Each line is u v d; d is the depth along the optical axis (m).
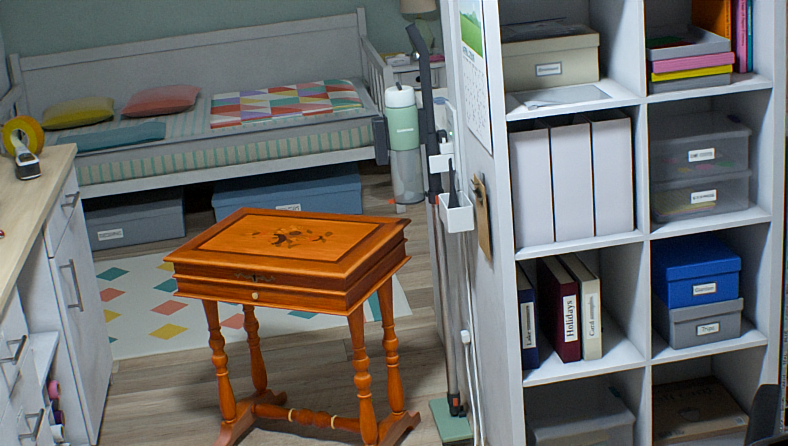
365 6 6.030
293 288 2.989
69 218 3.458
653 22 3.014
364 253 3.013
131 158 5.108
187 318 4.389
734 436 3.065
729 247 3.119
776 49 2.667
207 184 6.096
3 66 5.717
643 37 2.607
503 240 2.716
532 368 2.912
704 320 2.917
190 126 5.357
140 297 4.639
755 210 2.858
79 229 3.584
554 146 2.700
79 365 3.262
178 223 5.284
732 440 3.069
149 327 4.339
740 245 3.039
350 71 6.092
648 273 2.809
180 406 3.711
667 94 2.663
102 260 5.118
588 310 2.876
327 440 3.420
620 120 2.705
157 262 5.007
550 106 2.653
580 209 2.764
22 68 5.797
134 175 5.128
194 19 5.908
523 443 2.911
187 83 5.973
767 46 2.697
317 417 3.357
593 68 2.831
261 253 3.086
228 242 3.195
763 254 2.894
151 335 4.264
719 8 2.761
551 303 2.966
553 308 2.951
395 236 3.205
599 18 2.884
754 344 2.930
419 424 3.462
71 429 3.289
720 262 2.868
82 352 3.339
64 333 3.197
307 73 6.059
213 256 3.099
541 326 3.120
